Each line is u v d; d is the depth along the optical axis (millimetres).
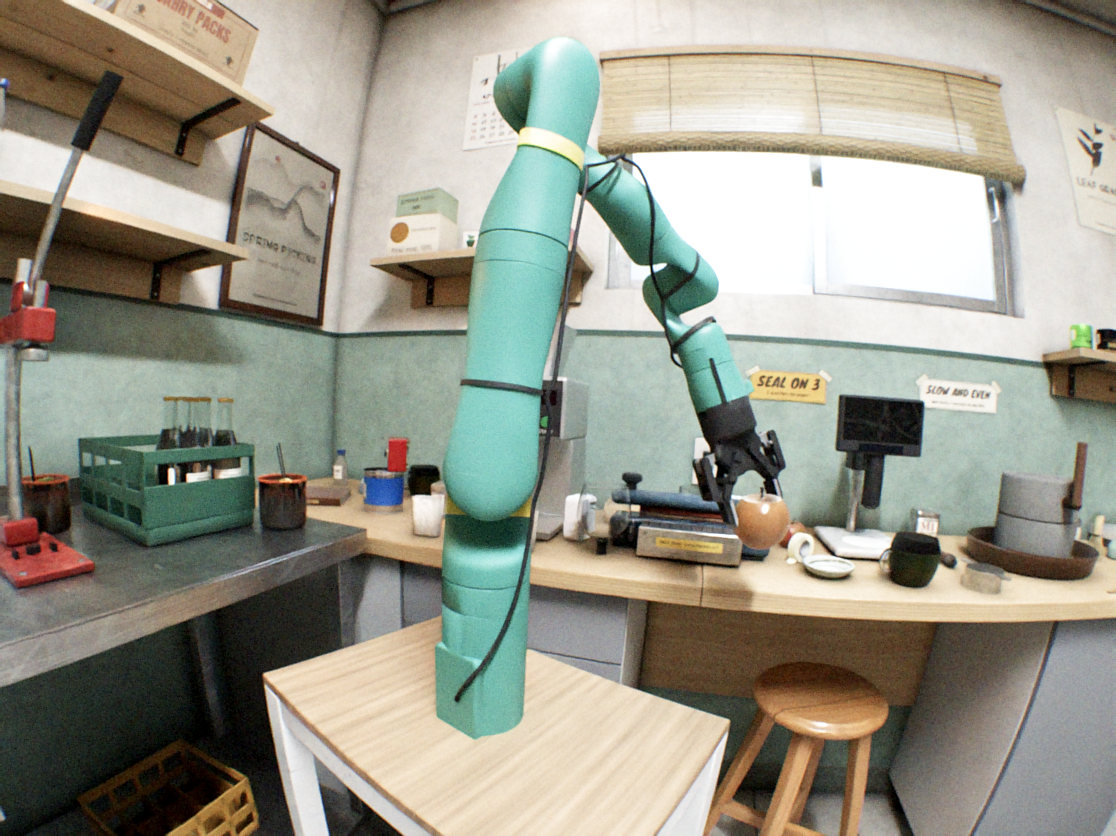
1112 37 701
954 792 761
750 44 1128
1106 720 534
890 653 1109
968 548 883
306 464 1496
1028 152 928
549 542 987
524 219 434
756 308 1215
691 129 1209
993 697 740
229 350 1170
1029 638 671
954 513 1076
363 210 1550
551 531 996
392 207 1515
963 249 1094
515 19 1362
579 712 529
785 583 766
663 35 1230
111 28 497
